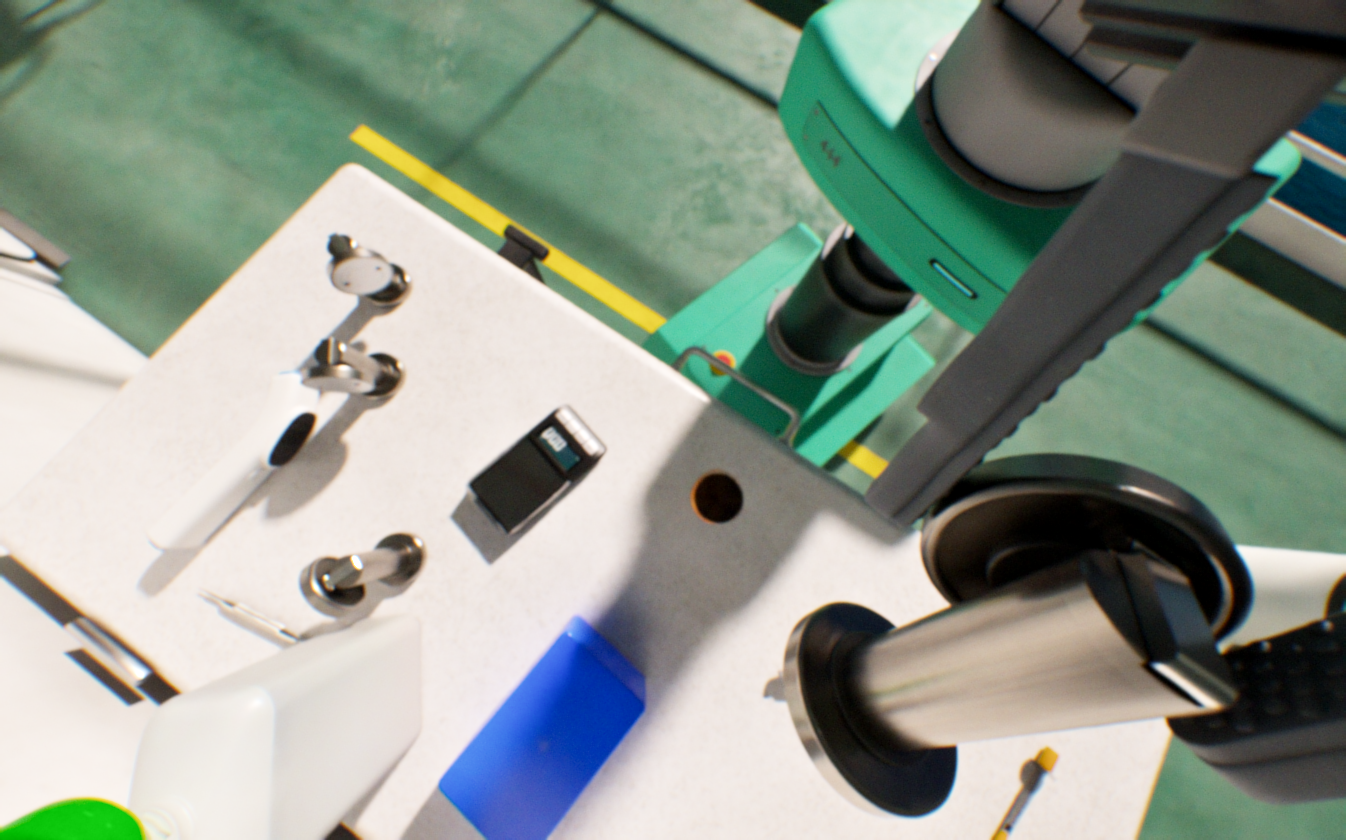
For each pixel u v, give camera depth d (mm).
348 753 273
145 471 392
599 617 383
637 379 430
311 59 1207
